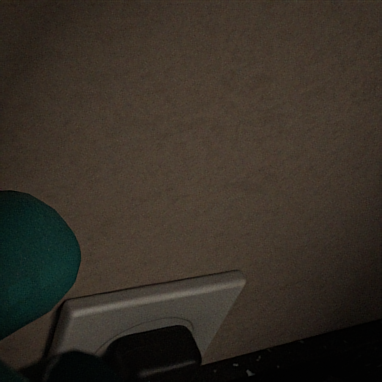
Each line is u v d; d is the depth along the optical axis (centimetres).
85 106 20.5
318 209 31.8
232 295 32.7
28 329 28.6
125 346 30.3
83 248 25.9
